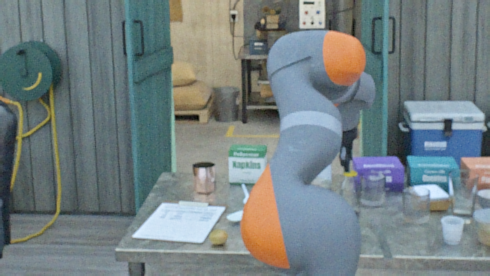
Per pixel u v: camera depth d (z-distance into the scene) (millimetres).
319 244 1395
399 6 4151
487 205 2259
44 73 4267
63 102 4493
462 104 4034
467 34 4136
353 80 1697
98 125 4494
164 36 4228
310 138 1518
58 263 3948
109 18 4360
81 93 4468
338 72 1639
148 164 4043
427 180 2473
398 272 3735
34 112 4527
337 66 1632
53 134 4540
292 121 1556
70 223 4503
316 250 1397
